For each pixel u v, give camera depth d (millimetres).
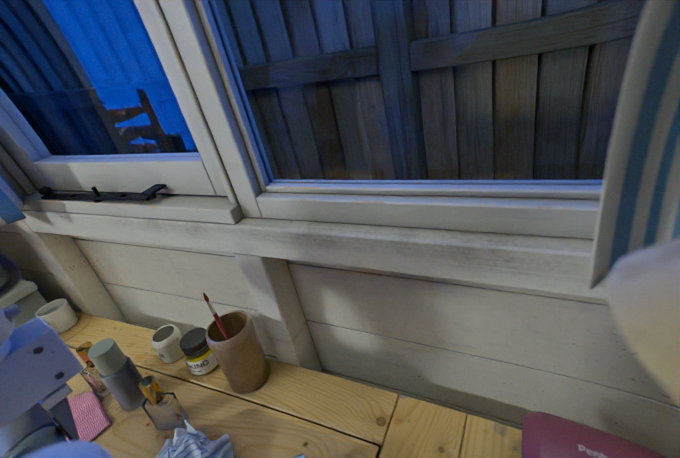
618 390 445
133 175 588
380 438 496
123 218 604
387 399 537
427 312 504
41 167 679
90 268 835
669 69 231
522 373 490
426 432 490
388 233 415
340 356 636
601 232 256
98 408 630
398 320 534
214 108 440
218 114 442
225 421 562
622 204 260
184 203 544
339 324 594
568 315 420
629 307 150
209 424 564
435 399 589
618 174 243
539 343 455
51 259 784
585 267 336
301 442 513
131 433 583
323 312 596
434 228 402
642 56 210
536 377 483
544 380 481
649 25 203
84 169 632
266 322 591
